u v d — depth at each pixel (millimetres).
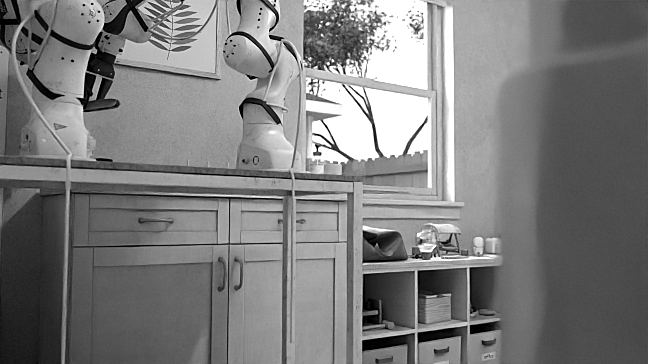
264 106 1634
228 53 1614
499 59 3631
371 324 2728
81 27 1330
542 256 300
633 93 274
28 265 2089
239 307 2045
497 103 345
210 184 1403
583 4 321
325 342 2251
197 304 1966
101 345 1784
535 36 352
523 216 312
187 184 1372
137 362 1844
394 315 2724
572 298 288
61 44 1342
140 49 2343
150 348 1869
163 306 1900
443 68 3450
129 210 1852
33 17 1371
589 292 283
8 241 2057
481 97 3518
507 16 3695
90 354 1765
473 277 3219
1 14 1566
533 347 302
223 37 2568
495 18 3627
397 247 2648
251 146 1625
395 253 2625
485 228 3485
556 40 333
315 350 2224
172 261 1916
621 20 308
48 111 1341
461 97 3418
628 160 274
